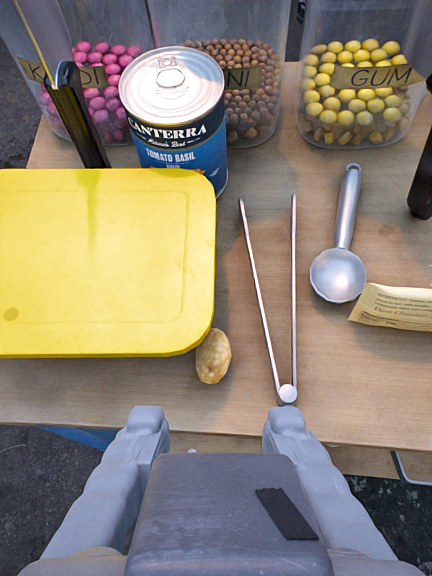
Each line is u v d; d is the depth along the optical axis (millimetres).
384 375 370
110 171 380
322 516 137
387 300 341
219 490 84
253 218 446
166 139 364
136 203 366
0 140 1525
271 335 390
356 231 432
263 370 377
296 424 189
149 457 168
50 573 94
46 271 342
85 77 416
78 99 349
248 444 864
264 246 431
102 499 144
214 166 412
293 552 69
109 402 373
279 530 73
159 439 184
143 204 365
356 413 358
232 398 368
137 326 316
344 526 132
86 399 375
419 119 489
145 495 85
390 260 416
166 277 334
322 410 360
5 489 1045
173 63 380
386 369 372
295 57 1625
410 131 482
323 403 363
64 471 1053
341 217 417
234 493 83
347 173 443
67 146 501
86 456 1064
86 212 364
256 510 78
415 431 350
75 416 369
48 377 385
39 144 504
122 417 367
